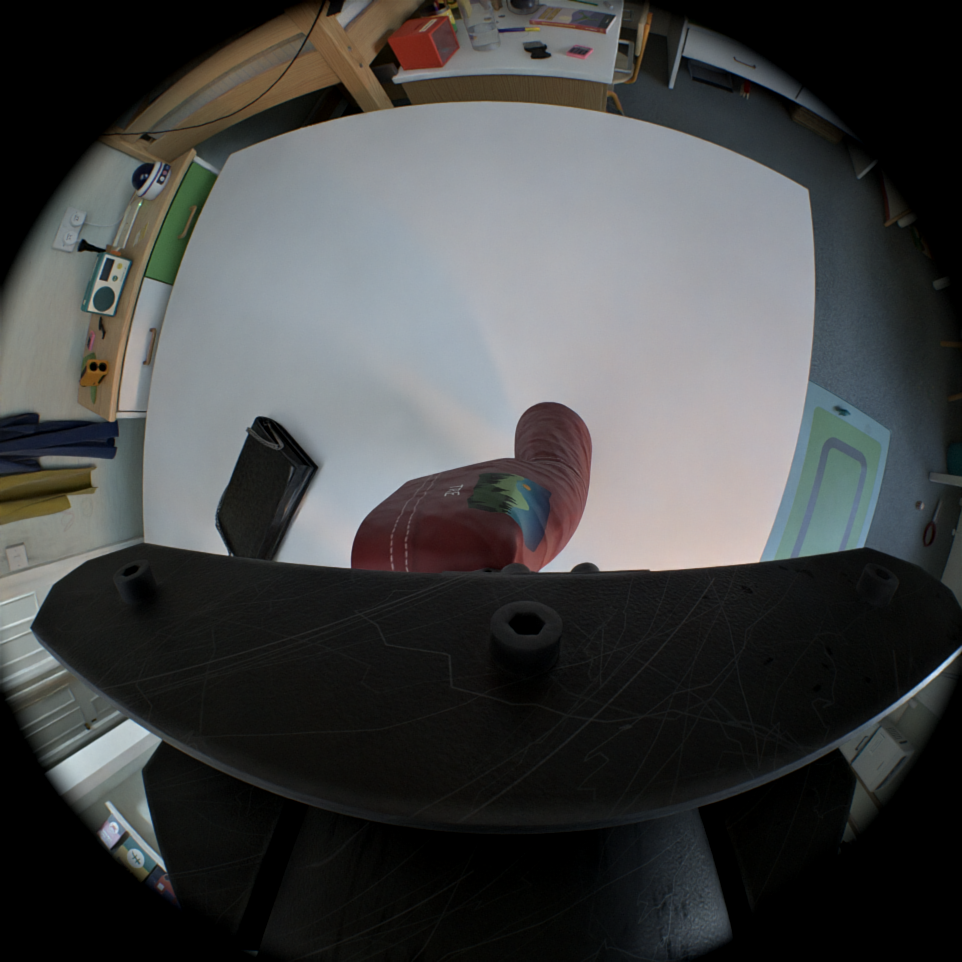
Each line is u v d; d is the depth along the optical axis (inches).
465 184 15.47
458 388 17.27
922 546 31.06
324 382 18.90
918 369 27.64
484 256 15.99
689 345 14.45
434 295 16.85
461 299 16.59
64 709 48.42
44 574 22.79
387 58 29.80
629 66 12.81
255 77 12.39
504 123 14.19
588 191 14.15
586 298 15.26
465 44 14.81
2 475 15.67
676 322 14.42
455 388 17.31
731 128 29.82
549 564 17.47
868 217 24.73
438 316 16.97
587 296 15.23
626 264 14.50
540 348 16.13
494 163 14.89
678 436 15.23
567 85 15.95
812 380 35.94
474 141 14.82
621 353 15.31
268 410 20.10
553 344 15.97
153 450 24.20
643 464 15.81
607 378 15.64
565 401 16.24
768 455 14.16
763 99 24.61
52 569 24.28
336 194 17.14
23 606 40.44
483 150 14.84
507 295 16.07
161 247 21.21
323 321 18.44
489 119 14.30
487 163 14.97
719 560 15.44
